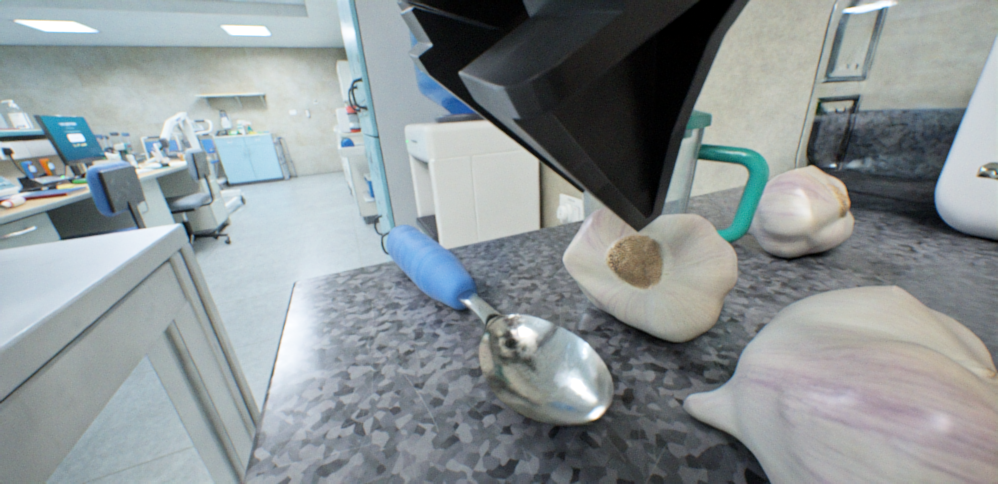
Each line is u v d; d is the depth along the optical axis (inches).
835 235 8.01
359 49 45.96
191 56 237.86
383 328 6.92
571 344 5.33
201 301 11.53
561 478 3.90
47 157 93.85
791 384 2.86
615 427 4.47
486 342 5.68
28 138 89.36
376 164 54.12
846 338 2.83
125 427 50.14
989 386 2.24
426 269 7.22
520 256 9.91
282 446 4.51
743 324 6.32
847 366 2.60
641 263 5.55
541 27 2.26
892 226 10.27
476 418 4.74
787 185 7.91
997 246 8.62
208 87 246.31
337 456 4.33
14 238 56.08
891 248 8.89
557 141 2.47
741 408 3.54
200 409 11.68
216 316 12.10
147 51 228.47
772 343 3.39
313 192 214.23
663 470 3.91
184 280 10.49
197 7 171.38
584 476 3.90
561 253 9.92
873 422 2.27
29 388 5.30
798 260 8.58
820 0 16.63
